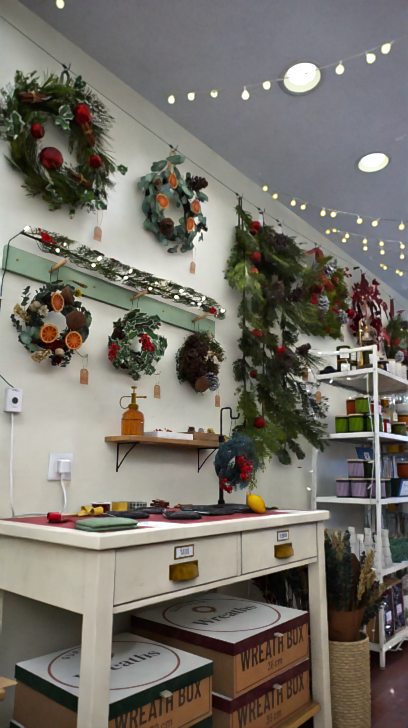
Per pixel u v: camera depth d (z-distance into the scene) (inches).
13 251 59.53
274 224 110.48
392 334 149.44
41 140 65.61
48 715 44.18
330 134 91.11
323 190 109.01
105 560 39.93
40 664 48.73
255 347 89.41
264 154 96.90
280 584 76.01
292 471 102.48
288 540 60.94
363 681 65.79
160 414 75.65
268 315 96.01
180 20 68.43
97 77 74.94
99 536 39.15
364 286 138.58
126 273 74.14
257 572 55.46
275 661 57.59
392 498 98.40
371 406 106.18
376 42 71.72
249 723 52.91
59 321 64.01
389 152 96.07
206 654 54.27
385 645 89.07
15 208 61.30
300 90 80.95
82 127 66.06
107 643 39.04
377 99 82.57
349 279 138.95
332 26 69.20
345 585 67.28
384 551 96.87
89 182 65.73
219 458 70.88
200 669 48.41
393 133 90.74
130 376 72.04
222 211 95.59
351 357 109.42
